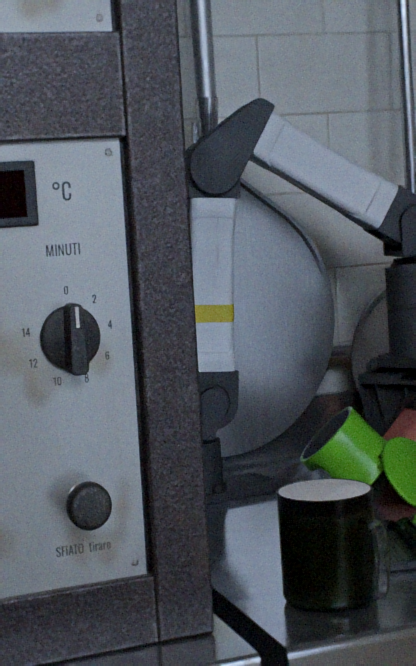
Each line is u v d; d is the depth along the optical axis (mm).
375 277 1754
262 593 1115
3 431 843
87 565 869
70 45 834
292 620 1038
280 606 1076
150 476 872
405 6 1646
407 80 1652
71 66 835
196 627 890
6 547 849
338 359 1743
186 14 1638
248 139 1425
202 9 1552
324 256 1726
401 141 1753
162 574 879
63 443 857
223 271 1454
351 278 1742
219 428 1459
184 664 840
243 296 1609
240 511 1419
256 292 1615
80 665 852
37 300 845
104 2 847
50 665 856
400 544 1239
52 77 832
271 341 1624
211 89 1559
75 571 866
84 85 839
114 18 854
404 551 1214
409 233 1470
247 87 1672
